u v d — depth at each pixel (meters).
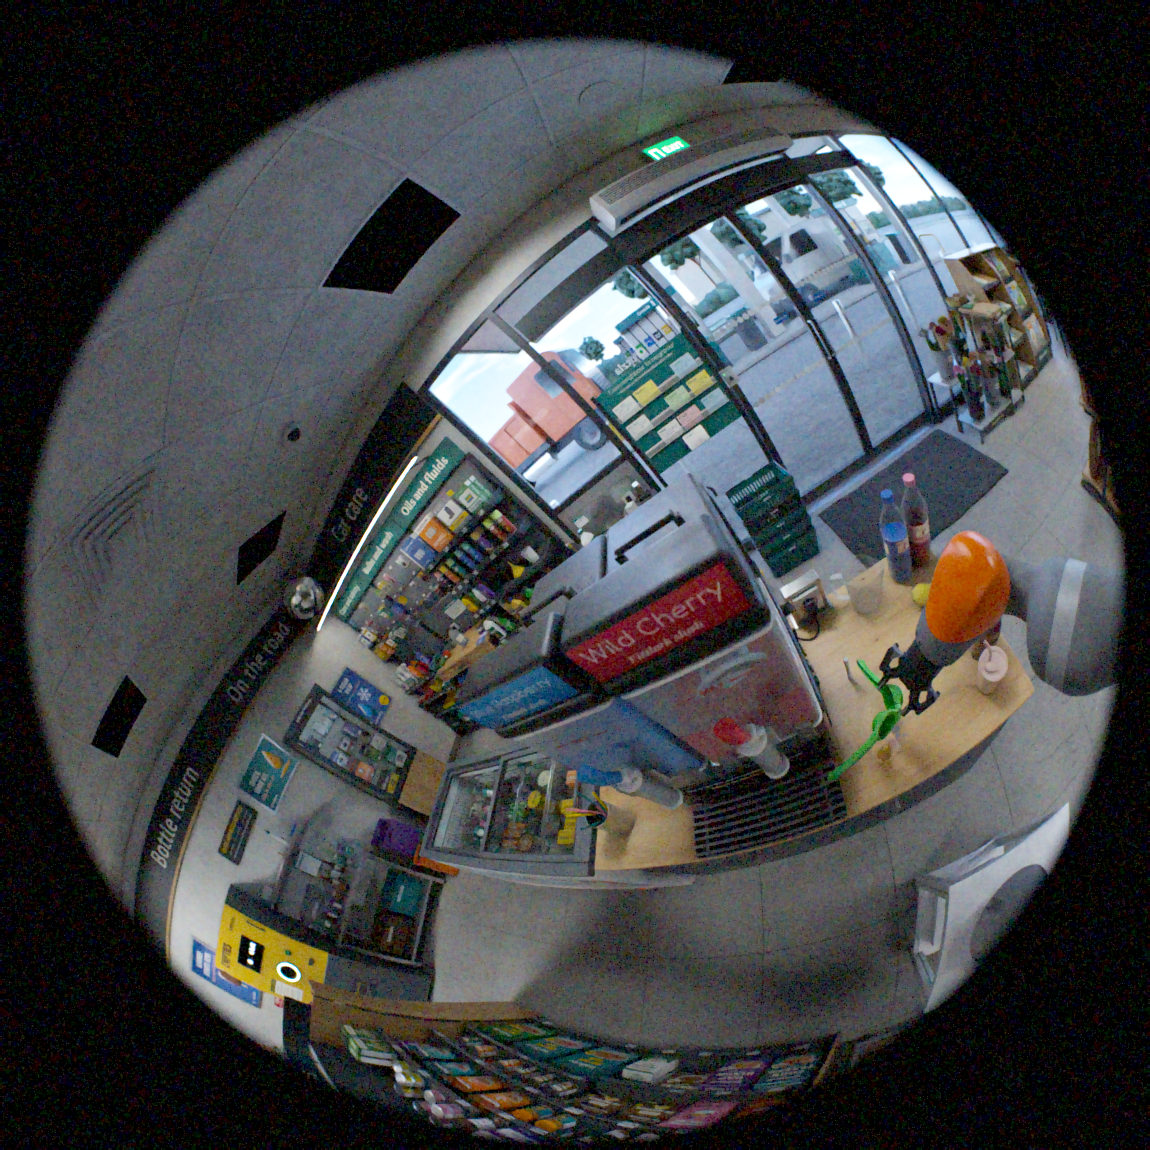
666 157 0.688
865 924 0.498
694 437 1.949
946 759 0.341
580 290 1.557
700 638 0.305
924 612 0.314
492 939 1.534
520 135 0.462
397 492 2.476
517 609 2.569
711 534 0.271
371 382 1.839
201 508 0.968
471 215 0.937
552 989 1.031
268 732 2.190
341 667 3.195
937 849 0.481
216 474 0.956
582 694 0.376
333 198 0.339
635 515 0.588
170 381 0.363
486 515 2.518
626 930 1.183
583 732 0.522
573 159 0.783
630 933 1.156
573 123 0.453
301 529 2.616
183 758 1.294
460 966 1.415
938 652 0.284
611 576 0.348
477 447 2.217
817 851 0.917
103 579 0.358
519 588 2.932
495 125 0.348
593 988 0.950
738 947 0.796
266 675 2.424
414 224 0.760
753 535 1.932
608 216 1.057
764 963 0.655
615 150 0.780
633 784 0.460
